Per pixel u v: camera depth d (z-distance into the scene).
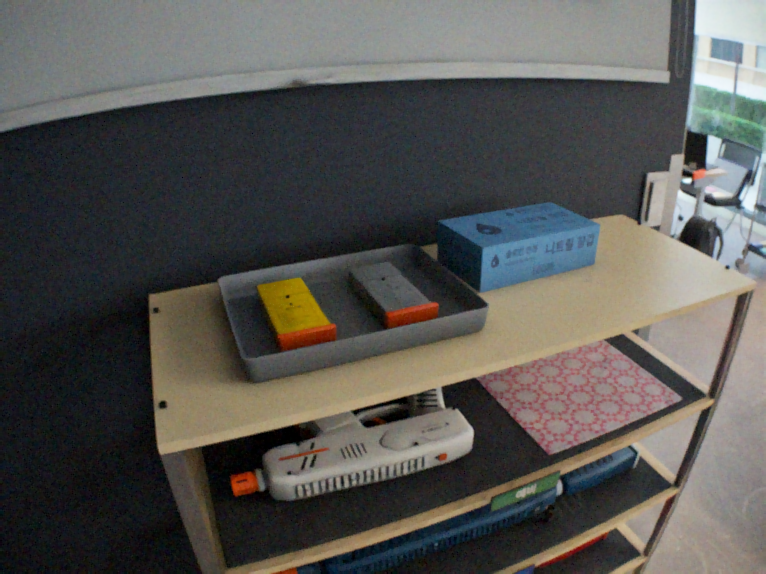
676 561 1.585
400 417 0.876
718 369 0.870
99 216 0.730
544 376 0.962
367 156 0.849
